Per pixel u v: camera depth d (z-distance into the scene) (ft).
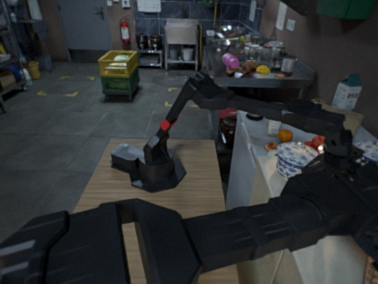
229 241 0.658
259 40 8.689
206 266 0.624
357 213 0.803
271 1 9.272
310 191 0.858
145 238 0.613
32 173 6.913
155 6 15.313
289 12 7.481
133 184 2.791
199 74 2.175
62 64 16.614
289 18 7.468
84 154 7.755
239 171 4.165
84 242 0.577
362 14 4.029
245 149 3.751
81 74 14.821
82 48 16.754
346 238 1.780
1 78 11.098
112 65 10.651
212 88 2.136
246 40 9.873
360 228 0.855
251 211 0.770
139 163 2.842
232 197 4.778
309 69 5.830
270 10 9.365
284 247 0.733
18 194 6.206
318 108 1.730
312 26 6.000
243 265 3.239
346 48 4.639
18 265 0.571
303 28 6.491
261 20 10.585
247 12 13.289
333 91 5.027
